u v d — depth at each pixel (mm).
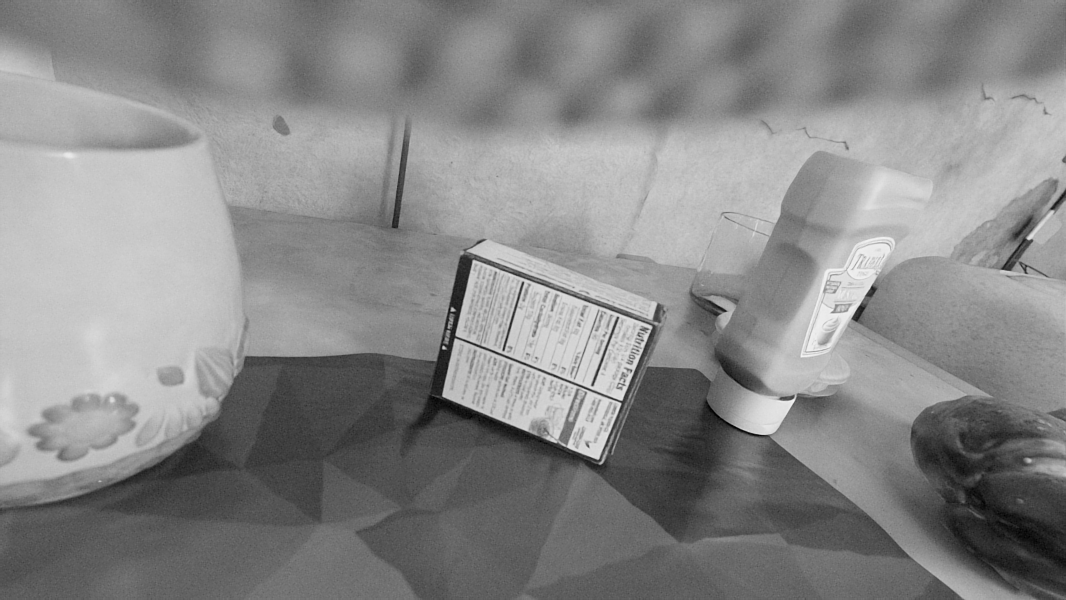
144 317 130
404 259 380
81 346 123
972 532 232
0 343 114
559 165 594
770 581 193
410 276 355
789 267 244
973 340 536
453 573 156
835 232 226
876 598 200
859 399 370
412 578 150
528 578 164
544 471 213
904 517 256
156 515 154
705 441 266
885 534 235
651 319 197
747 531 211
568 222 635
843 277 240
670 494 220
